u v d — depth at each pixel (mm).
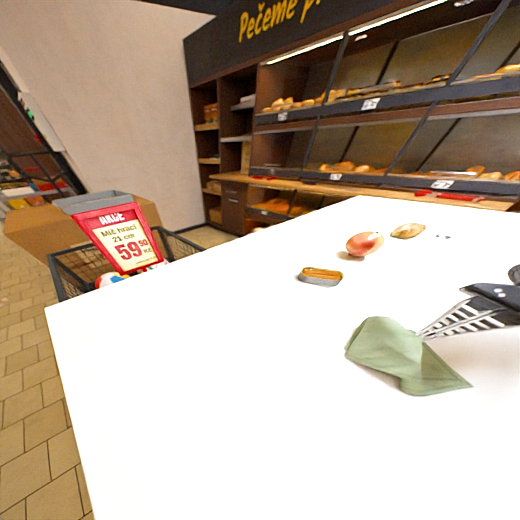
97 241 446
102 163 1691
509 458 206
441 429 229
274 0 945
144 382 299
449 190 942
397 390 266
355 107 966
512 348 302
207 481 208
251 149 1539
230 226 2416
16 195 1567
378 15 764
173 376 303
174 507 195
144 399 279
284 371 297
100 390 294
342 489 197
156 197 2172
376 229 671
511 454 209
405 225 590
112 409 271
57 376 1139
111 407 273
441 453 213
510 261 477
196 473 214
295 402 263
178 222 2585
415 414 243
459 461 207
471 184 852
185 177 2180
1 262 2399
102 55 1273
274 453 222
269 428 242
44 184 1625
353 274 478
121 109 1506
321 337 341
